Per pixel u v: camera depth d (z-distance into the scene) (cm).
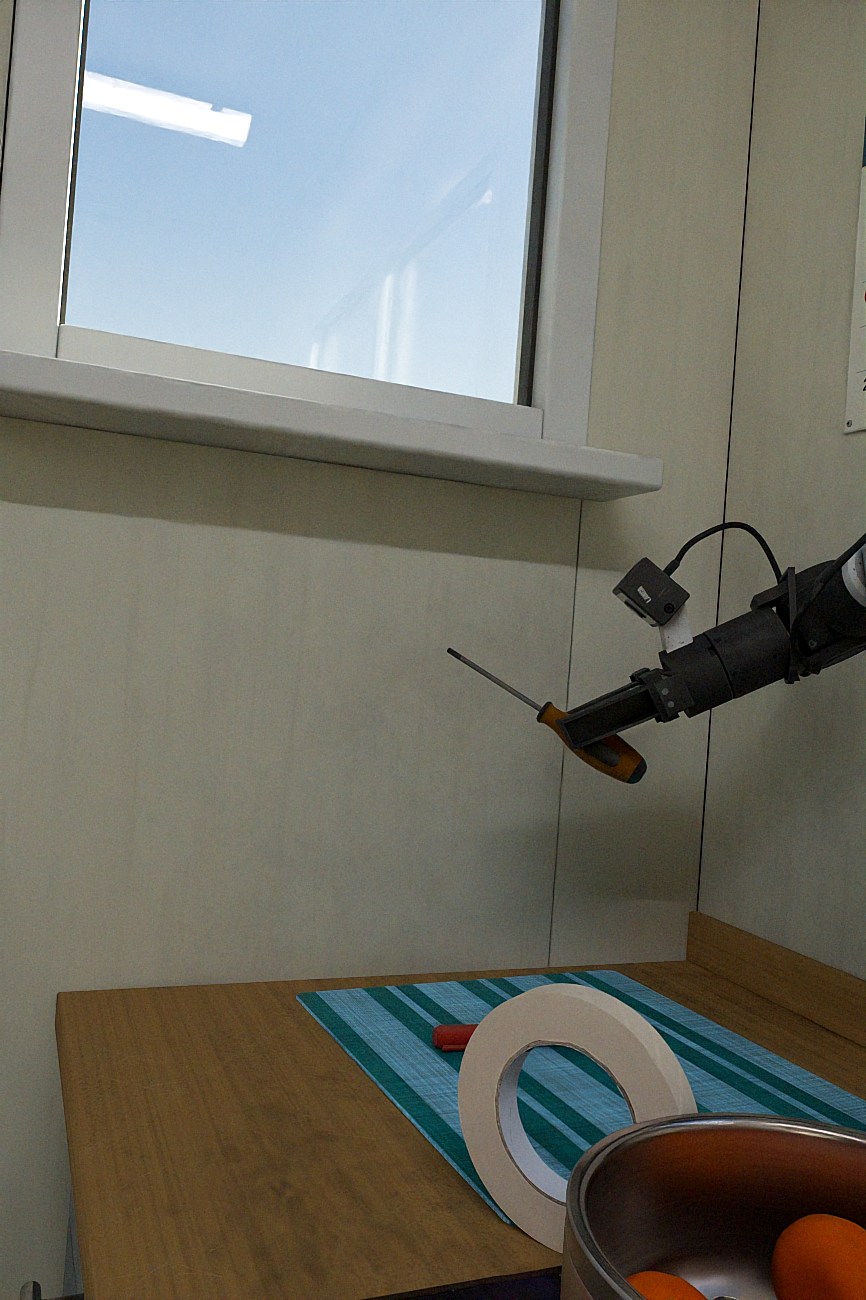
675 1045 80.6
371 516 93.1
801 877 93.4
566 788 100.9
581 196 99.9
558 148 100.0
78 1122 61.3
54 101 82.0
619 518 102.8
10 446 81.7
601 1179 42.7
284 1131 62.1
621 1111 67.8
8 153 80.8
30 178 81.4
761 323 104.2
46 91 81.7
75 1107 63.2
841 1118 69.3
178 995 84.4
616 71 101.9
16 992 82.4
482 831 97.6
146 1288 46.2
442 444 85.1
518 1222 52.7
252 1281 47.3
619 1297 33.6
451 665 96.2
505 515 98.1
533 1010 52.7
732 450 107.0
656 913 105.0
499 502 97.8
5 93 81.3
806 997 90.0
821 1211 47.0
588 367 100.4
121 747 85.2
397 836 94.4
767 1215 47.4
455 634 96.3
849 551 67.6
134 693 85.5
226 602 88.3
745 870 100.4
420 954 95.4
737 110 107.4
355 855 92.9
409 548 94.5
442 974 95.2
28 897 82.7
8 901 82.1
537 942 99.9
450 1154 60.2
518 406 97.7
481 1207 55.1
